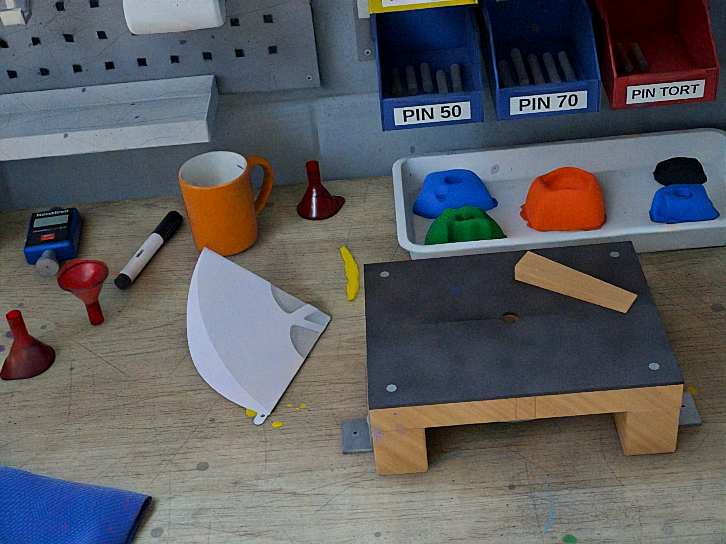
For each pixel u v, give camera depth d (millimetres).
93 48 1251
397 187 1258
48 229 1282
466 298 1011
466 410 913
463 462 963
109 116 1263
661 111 1338
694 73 1092
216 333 1052
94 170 1373
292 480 965
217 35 1244
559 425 988
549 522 901
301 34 1245
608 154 1305
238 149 1359
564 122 1345
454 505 925
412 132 1349
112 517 924
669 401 911
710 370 1026
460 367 936
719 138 1287
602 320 968
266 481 967
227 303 1080
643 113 1343
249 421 1030
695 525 885
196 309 1132
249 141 1352
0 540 933
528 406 912
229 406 1049
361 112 1331
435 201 1253
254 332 1076
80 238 1308
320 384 1062
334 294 1174
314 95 1317
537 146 1301
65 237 1265
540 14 1224
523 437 980
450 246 1156
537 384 911
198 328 1129
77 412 1062
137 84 1275
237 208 1216
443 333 974
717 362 1034
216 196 1196
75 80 1274
